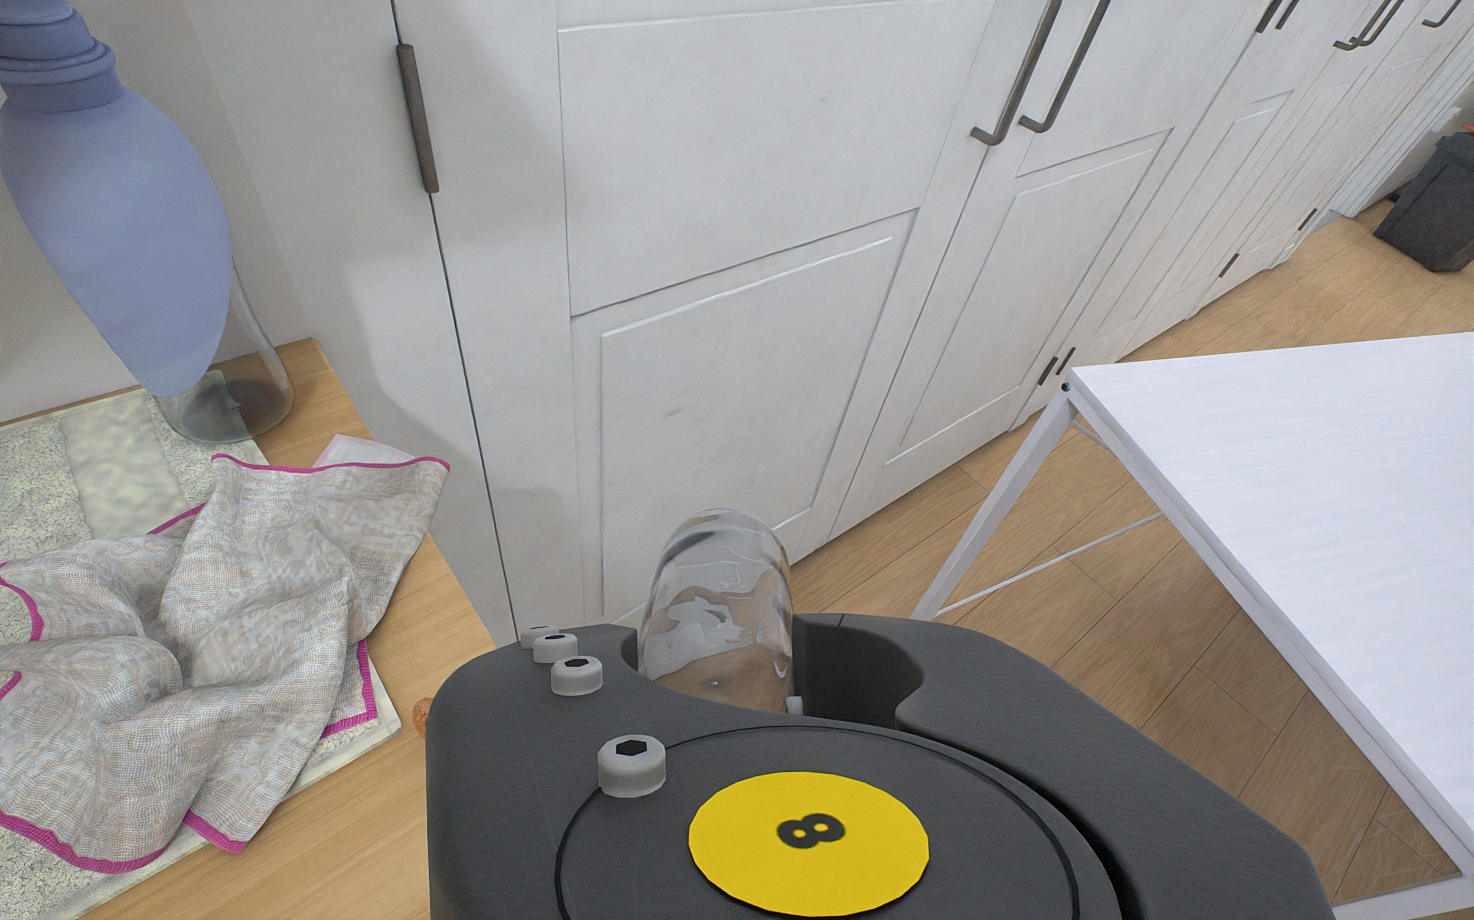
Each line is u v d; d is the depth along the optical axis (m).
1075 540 1.710
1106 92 1.014
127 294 0.326
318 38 0.387
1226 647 1.558
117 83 0.298
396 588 0.374
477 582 0.821
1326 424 0.877
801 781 0.059
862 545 1.605
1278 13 1.211
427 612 0.367
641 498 0.940
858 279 0.923
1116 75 1.000
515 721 0.073
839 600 1.495
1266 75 1.387
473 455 0.678
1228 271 2.409
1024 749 0.065
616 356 0.722
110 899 0.269
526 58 0.469
